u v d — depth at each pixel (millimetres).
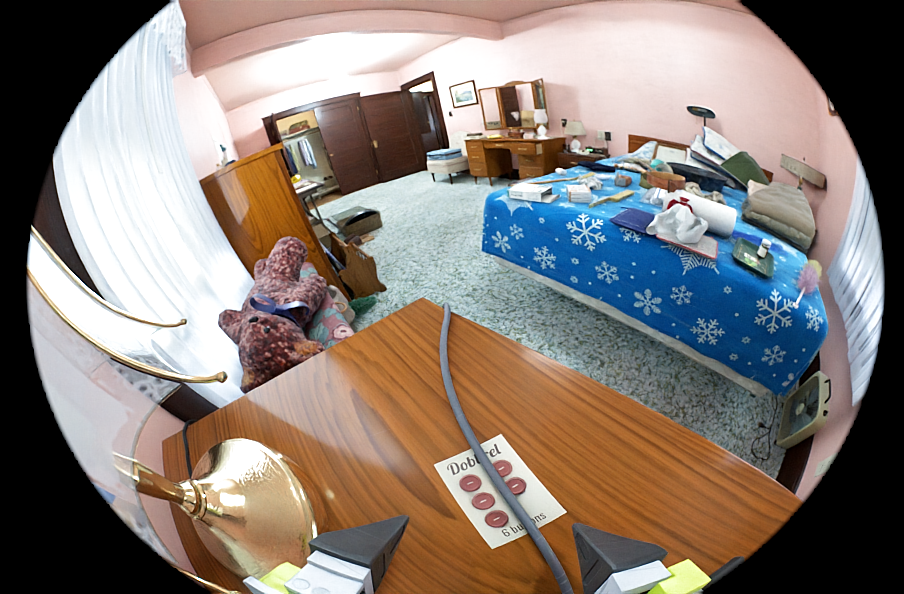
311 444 170
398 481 142
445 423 182
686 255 580
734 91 718
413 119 4414
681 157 1368
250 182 898
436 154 3426
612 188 1049
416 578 70
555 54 1769
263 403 207
